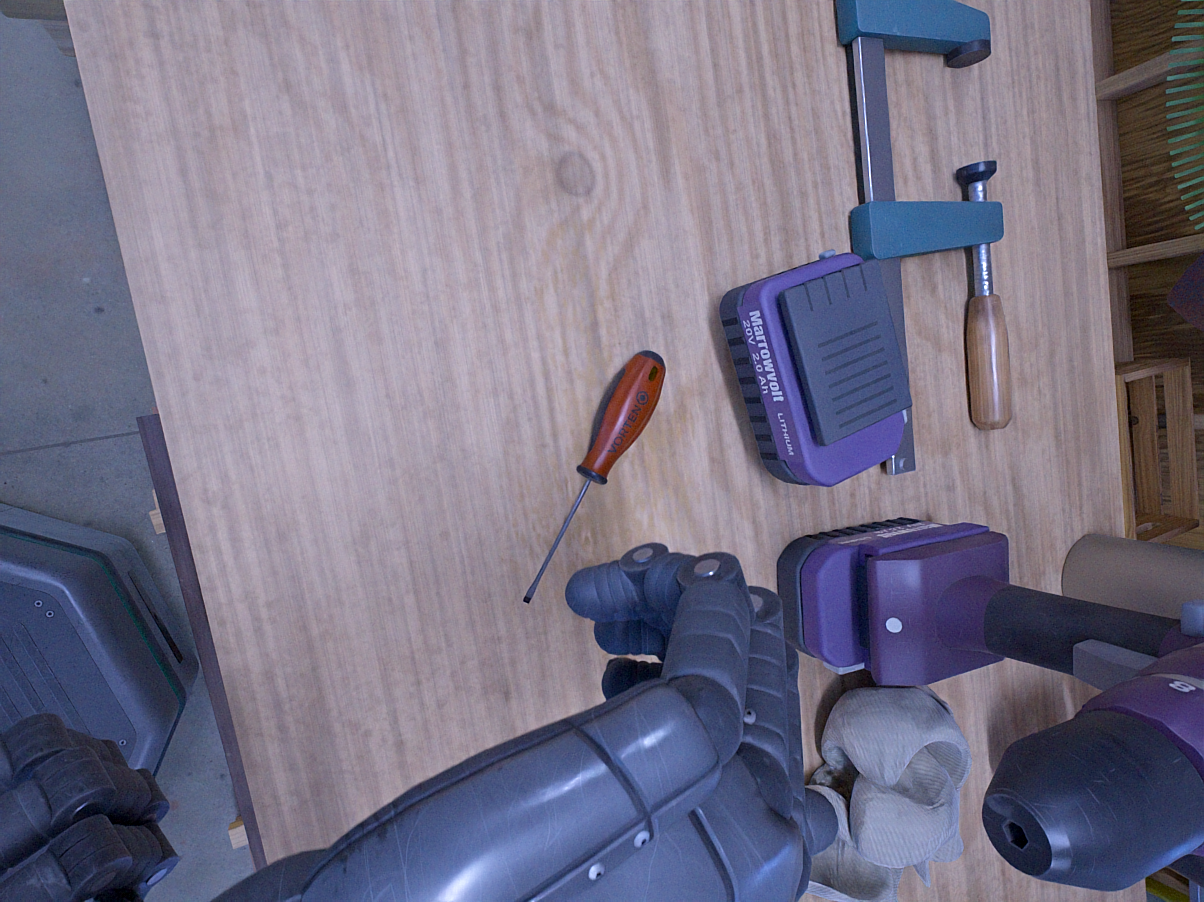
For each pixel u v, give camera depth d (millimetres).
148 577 915
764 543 411
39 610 705
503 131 337
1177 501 1583
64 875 173
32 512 870
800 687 427
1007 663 500
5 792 186
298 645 314
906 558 356
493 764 99
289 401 307
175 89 284
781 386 336
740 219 392
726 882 102
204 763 995
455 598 341
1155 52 1551
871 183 409
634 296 369
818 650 385
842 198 420
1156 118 1575
